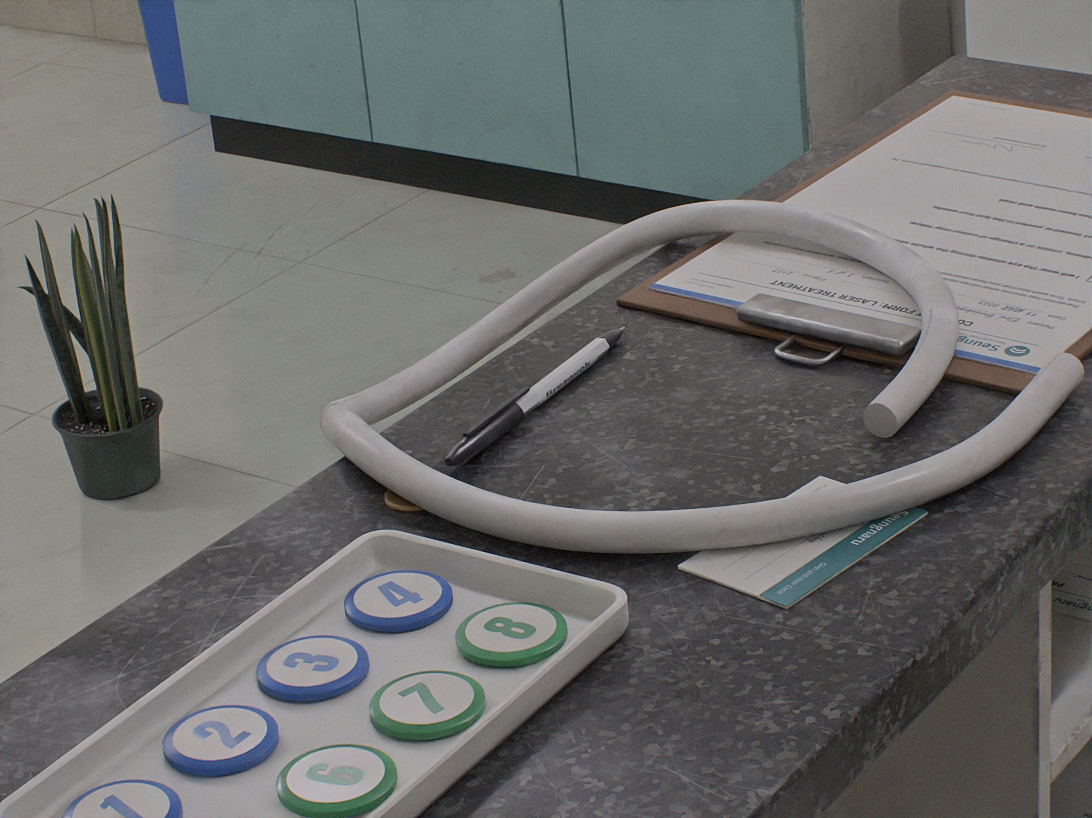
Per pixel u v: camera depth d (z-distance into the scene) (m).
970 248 1.276
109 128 4.875
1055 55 3.691
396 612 1.000
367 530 1.081
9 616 3.245
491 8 4.123
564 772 0.909
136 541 3.395
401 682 0.955
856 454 1.102
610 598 0.991
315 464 3.548
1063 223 1.294
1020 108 1.445
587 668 0.969
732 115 3.934
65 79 5.172
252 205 4.443
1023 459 1.085
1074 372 1.125
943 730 1.155
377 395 1.245
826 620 0.984
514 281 4.047
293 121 4.484
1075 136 1.399
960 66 1.529
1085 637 1.232
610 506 1.081
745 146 3.943
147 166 4.667
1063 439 1.097
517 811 0.890
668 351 1.211
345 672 0.964
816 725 0.921
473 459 1.130
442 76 4.242
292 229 4.327
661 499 1.082
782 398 1.156
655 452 1.121
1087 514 1.067
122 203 4.511
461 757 0.904
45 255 3.415
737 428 1.134
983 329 1.191
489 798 0.899
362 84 4.353
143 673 0.994
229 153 4.683
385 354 3.848
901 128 1.432
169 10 4.855
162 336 3.981
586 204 4.242
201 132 4.804
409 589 1.015
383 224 4.310
